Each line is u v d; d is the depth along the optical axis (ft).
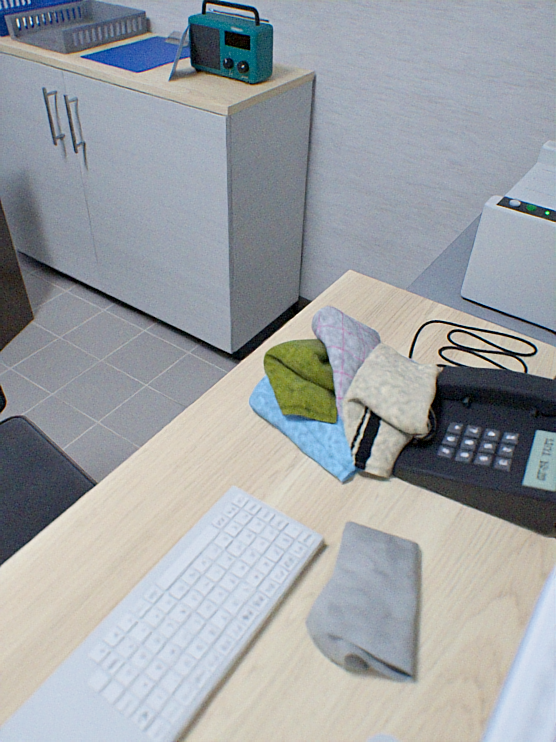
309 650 2.076
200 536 2.339
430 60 5.165
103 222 6.711
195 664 1.971
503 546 2.406
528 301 3.585
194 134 5.297
